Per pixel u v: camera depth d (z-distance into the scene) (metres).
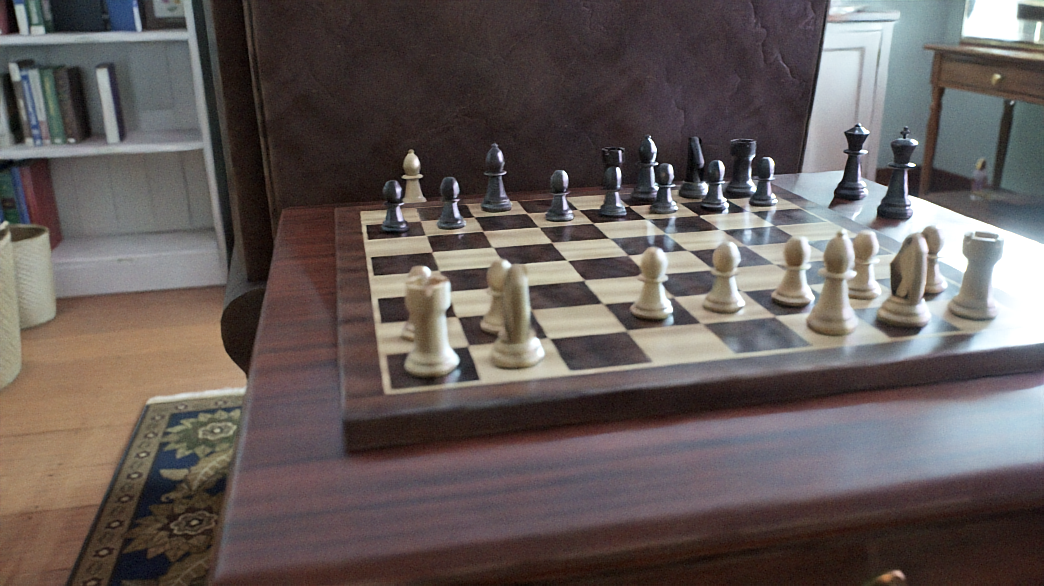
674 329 0.514
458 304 0.560
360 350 0.495
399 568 0.348
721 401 0.457
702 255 0.646
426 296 0.445
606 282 0.594
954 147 3.467
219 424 1.983
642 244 0.675
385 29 0.870
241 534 0.362
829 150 3.130
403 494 0.387
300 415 0.460
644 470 0.402
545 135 0.955
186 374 2.258
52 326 2.593
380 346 0.499
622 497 0.382
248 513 0.376
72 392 2.172
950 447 0.416
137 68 2.919
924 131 3.586
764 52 0.961
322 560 0.345
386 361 0.479
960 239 0.732
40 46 2.842
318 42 0.863
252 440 0.436
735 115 0.990
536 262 0.638
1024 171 3.120
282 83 0.874
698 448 0.420
